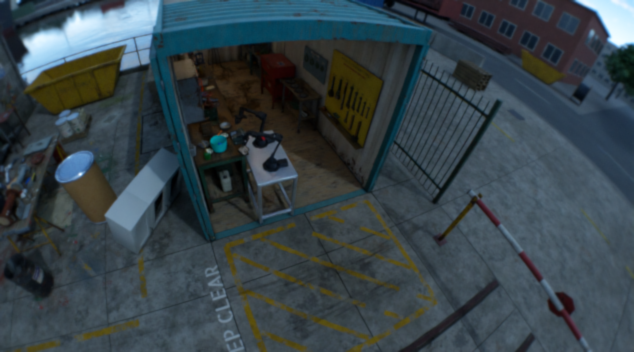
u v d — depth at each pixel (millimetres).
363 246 3297
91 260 2779
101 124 4648
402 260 3198
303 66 4518
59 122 3909
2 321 1997
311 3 2336
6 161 3782
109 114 4902
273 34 1596
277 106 5309
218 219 3383
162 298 2629
